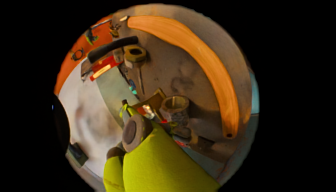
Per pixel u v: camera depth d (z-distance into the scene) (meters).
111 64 0.208
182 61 0.068
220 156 0.071
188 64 0.064
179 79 0.097
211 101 0.067
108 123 0.497
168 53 0.073
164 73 0.116
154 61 0.110
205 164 0.202
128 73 0.324
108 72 0.517
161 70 0.116
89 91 0.406
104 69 0.195
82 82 0.334
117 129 0.531
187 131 0.059
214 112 0.070
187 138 0.063
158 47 0.074
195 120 0.125
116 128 0.528
